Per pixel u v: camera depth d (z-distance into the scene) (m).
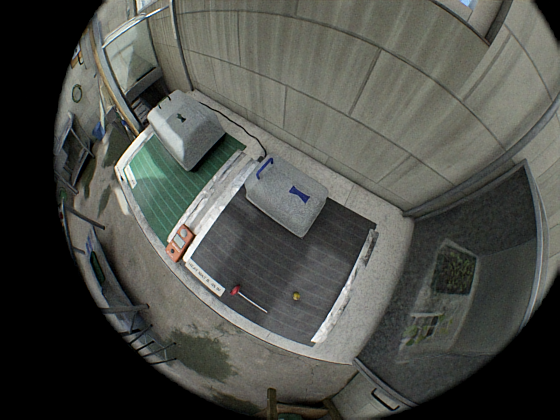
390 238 0.581
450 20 0.159
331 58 0.359
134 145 0.505
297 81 0.461
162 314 0.466
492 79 0.177
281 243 0.499
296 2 0.271
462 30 0.158
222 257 0.422
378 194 0.684
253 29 0.372
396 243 0.572
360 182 0.685
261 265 0.444
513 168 0.222
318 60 0.379
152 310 0.424
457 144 0.334
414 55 0.258
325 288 0.440
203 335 0.534
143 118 1.181
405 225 0.622
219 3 0.315
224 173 0.584
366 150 0.534
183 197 0.484
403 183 0.554
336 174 0.689
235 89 0.631
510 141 0.215
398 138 0.434
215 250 0.427
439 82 0.266
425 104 0.322
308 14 0.289
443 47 0.209
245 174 0.600
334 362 0.263
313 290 0.430
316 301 0.409
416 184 0.522
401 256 0.544
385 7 0.211
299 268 0.465
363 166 0.600
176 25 0.406
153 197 0.435
